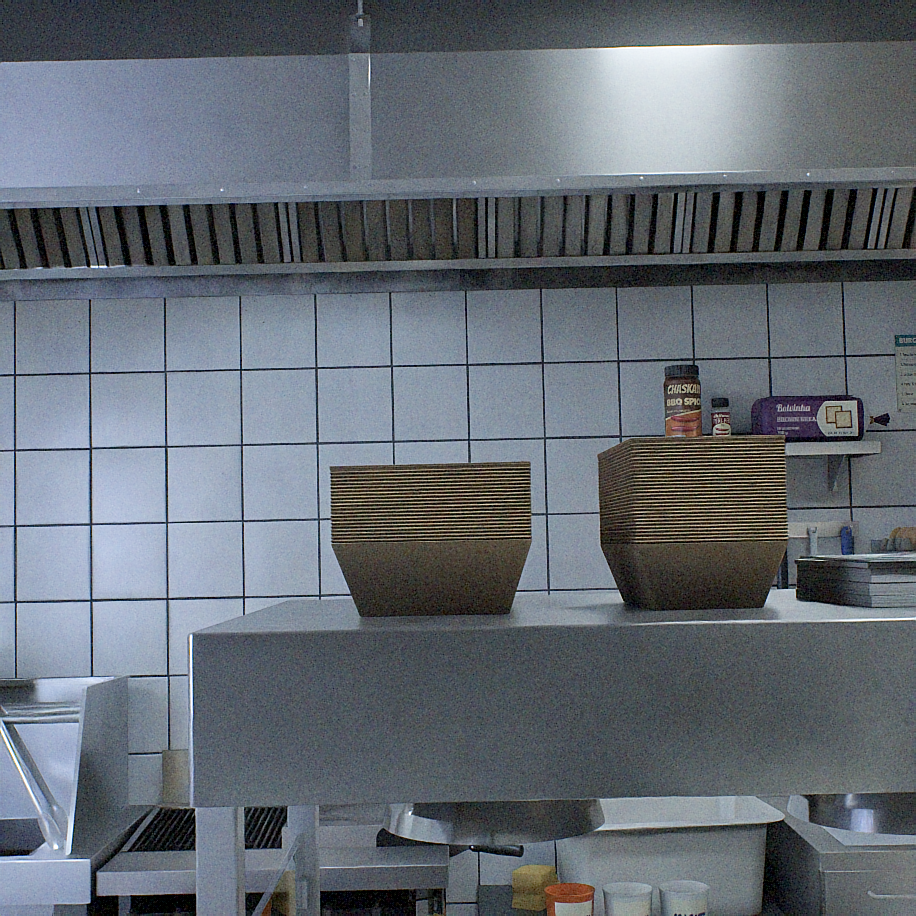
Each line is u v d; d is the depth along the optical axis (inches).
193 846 124.60
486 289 143.29
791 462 142.32
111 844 122.17
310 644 30.95
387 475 35.64
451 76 102.84
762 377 142.88
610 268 143.36
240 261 138.69
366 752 30.79
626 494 36.79
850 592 36.58
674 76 102.76
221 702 30.88
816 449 134.72
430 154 102.49
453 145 102.52
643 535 35.52
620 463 37.57
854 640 30.89
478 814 36.52
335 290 143.36
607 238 138.47
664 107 102.62
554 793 30.71
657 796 30.70
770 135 102.45
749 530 35.63
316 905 46.38
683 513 35.60
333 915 120.83
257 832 129.42
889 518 141.90
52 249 136.78
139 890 115.35
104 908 126.11
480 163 102.43
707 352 143.06
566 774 30.74
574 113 102.62
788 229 136.34
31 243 136.37
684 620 31.56
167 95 102.86
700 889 119.89
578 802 37.64
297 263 137.76
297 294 143.38
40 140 102.70
